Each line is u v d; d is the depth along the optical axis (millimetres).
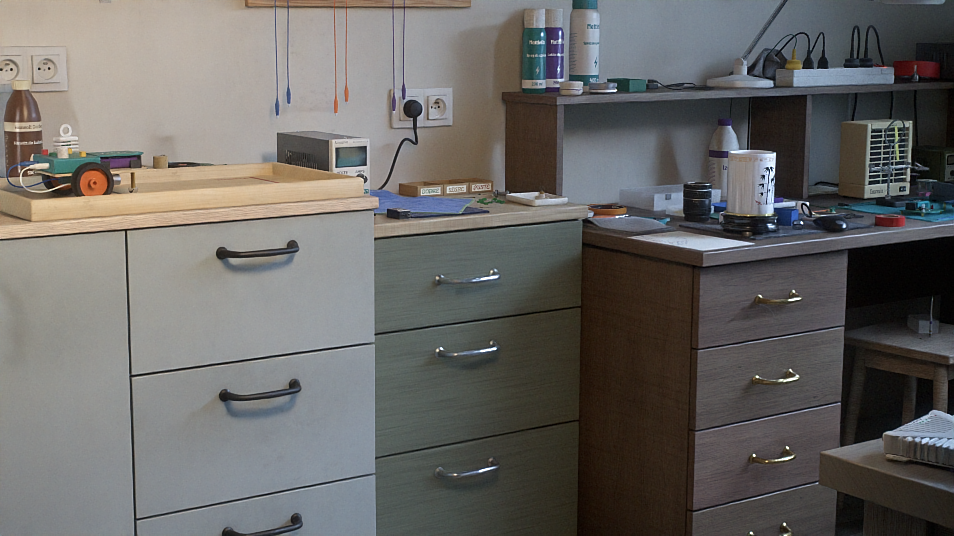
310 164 2985
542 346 3211
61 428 2426
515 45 3550
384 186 3380
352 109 3330
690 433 3110
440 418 3088
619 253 3233
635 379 3228
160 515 2551
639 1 3740
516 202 3250
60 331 2404
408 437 3050
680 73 3846
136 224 2442
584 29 3497
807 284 3224
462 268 3068
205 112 3136
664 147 3850
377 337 2977
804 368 3254
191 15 3090
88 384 2442
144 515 2528
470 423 3132
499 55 3528
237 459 2612
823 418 3309
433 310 3042
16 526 2407
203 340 2545
